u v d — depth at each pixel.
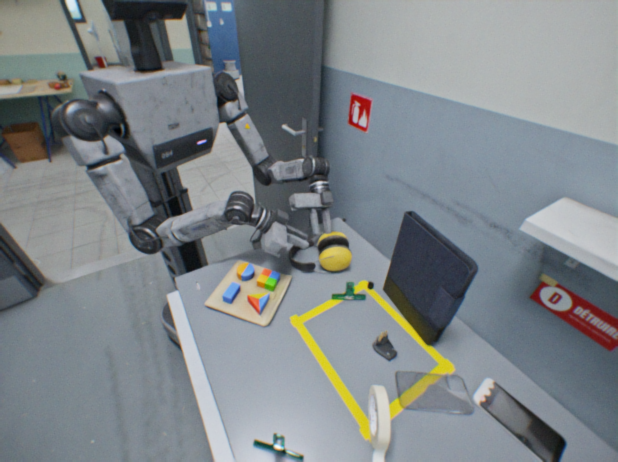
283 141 1.636
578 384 0.858
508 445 0.521
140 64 0.761
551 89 0.700
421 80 0.989
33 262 2.072
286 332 0.691
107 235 2.330
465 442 0.523
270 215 0.751
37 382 1.422
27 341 1.592
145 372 1.472
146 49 0.746
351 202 1.573
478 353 0.660
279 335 0.685
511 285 0.940
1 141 3.560
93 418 1.305
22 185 2.927
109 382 1.430
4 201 2.688
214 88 0.914
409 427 0.540
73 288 1.892
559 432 0.539
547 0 0.658
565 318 0.831
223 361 0.632
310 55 1.173
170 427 1.284
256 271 0.829
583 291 0.773
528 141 0.775
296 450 0.508
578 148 0.691
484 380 0.602
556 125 0.714
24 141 3.234
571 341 0.837
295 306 0.752
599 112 0.642
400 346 0.669
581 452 0.515
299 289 0.798
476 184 0.936
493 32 0.766
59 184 2.960
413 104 1.045
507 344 1.021
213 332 0.687
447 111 0.943
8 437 1.241
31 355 1.530
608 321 0.746
